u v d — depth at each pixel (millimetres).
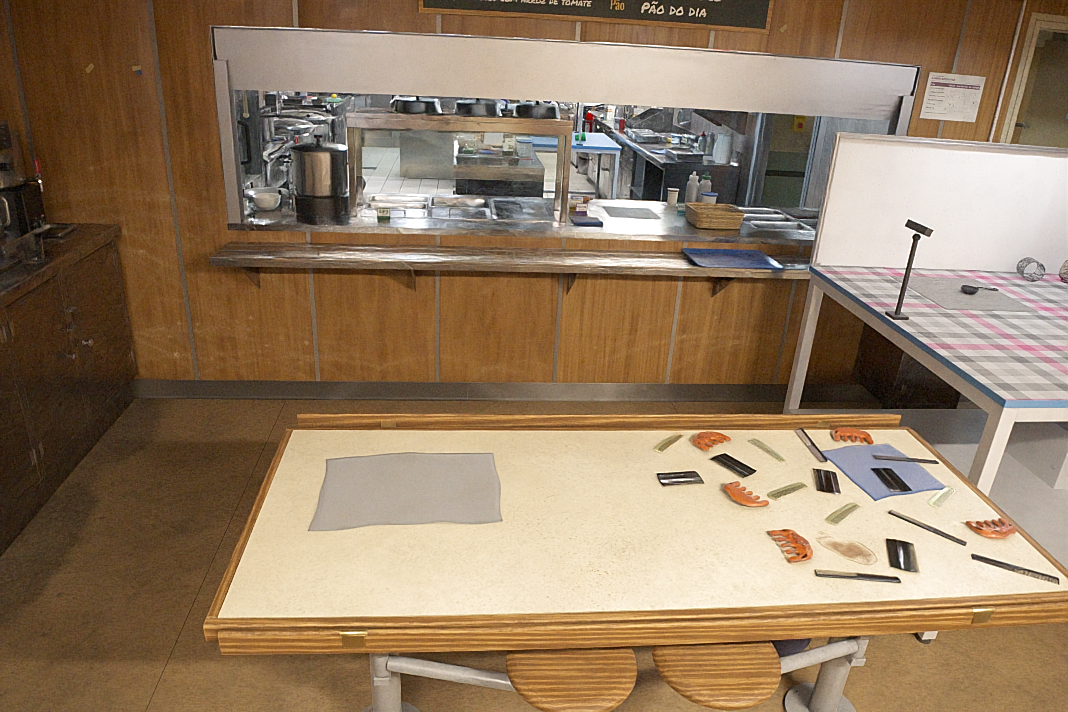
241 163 4392
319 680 2136
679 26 3187
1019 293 2974
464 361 3759
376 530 1600
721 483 1842
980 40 3331
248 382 3700
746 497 1757
